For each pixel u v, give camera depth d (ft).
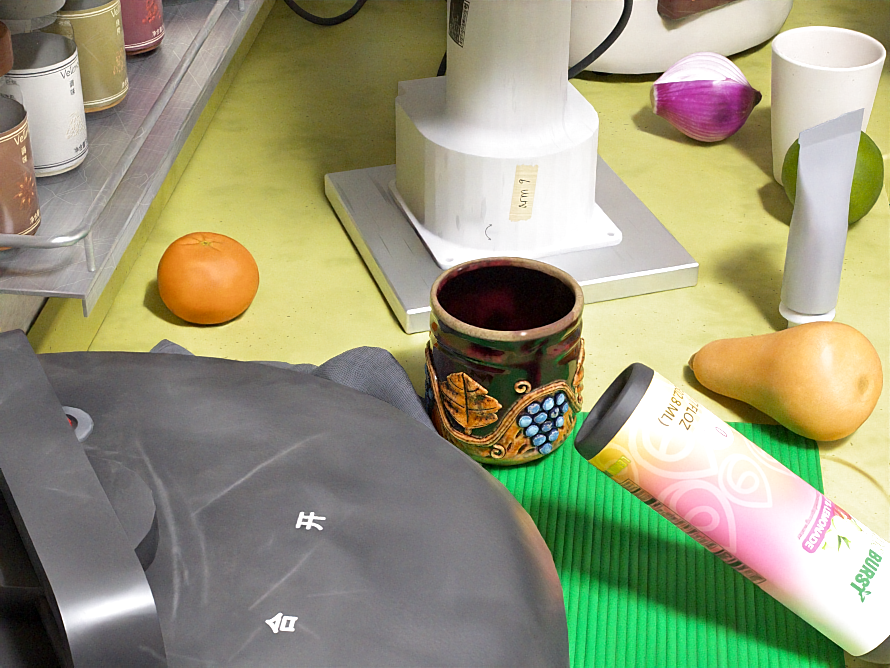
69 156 2.631
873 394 3.135
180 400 1.788
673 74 4.295
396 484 1.678
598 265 3.676
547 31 3.514
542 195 3.624
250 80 4.641
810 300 3.451
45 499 1.445
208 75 3.004
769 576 2.593
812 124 3.965
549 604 1.631
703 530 2.590
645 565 2.900
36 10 2.499
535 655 1.552
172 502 1.635
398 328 3.565
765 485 2.571
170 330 3.554
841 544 2.577
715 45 4.610
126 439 1.724
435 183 3.671
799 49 4.098
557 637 1.604
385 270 3.653
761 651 2.721
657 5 4.464
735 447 2.583
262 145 4.300
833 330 3.125
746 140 4.340
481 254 3.681
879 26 4.995
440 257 3.669
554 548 2.937
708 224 3.959
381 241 3.761
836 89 3.900
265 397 1.808
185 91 2.945
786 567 2.574
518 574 1.614
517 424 3.038
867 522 3.023
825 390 3.076
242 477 1.671
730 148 4.300
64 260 2.445
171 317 3.597
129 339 3.523
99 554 1.384
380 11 5.074
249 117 4.440
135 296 3.670
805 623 2.778
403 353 3.483
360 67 4.720
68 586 1.352
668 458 2.553
